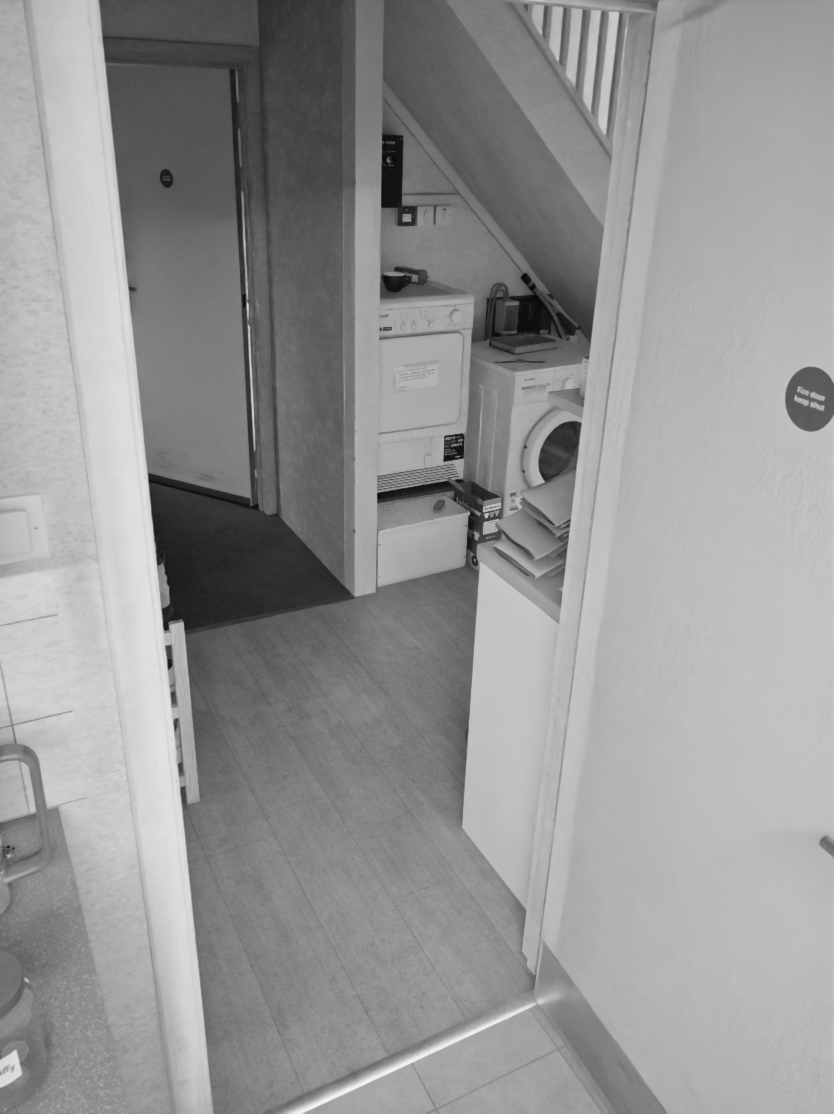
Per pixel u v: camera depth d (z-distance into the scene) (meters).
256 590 3.809
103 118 0.992
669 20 1.221
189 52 3.539
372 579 3.794
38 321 1.043
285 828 2.555
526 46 3.181
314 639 3.471
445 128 3.896
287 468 4.268
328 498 3.849
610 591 1.554
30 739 1.241
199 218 4.089
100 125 0.985
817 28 1.020
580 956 1.851
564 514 2.031
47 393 1.079
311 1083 1.889
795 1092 1.332
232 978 2.110
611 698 1.602
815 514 1.131
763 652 1.250
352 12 2.897
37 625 1.181
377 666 3.316
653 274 1.330
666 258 1.300
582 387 1.813
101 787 1.331
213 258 4.135
